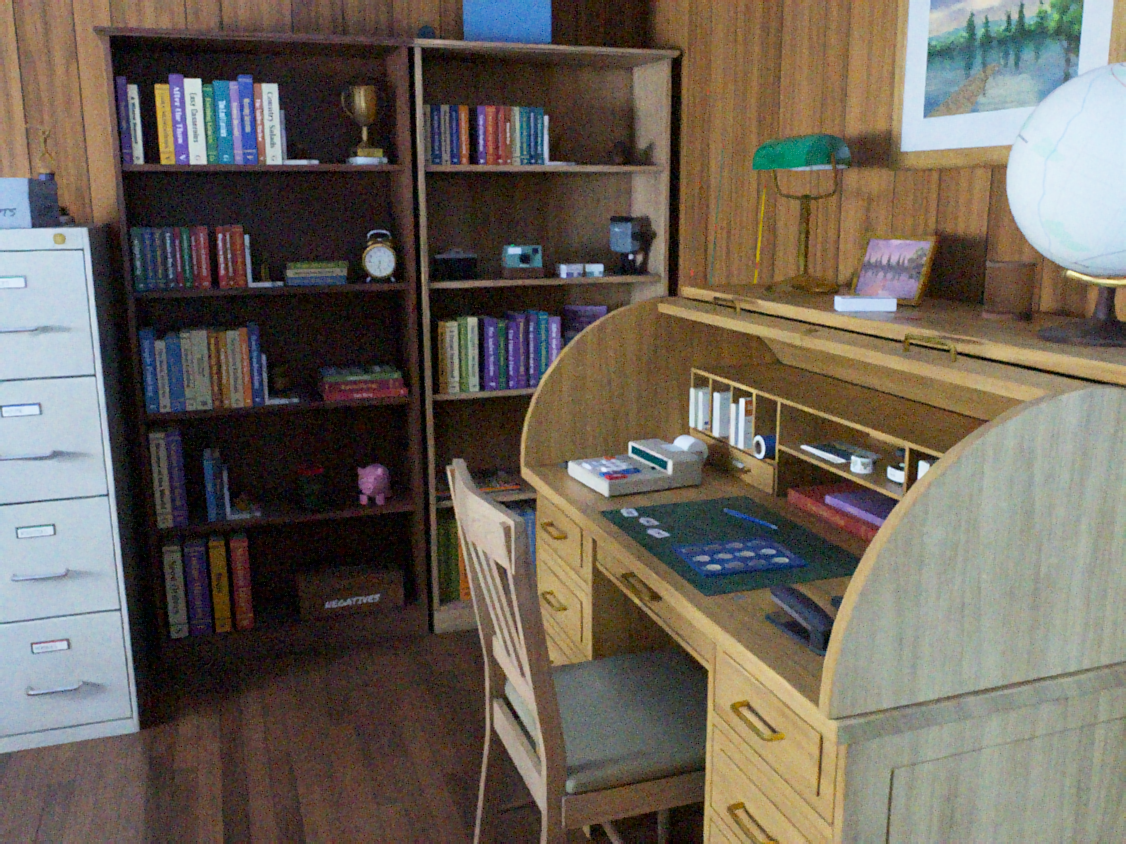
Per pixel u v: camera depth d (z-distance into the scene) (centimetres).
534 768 175.5
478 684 297.5
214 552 306.3
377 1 315.1
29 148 292.3
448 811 235.6
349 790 244.2
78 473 253.4
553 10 333.4
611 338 242.1
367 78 316.4
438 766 254.5
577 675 201.6
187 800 240.1
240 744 265.0
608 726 182.0
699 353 250.6
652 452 228.5
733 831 159.2
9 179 239.3
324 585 320.7
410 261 305.1
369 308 331.0
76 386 249.2
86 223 294.5
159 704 286.2
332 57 311.9
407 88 294.7
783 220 272.9
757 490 221.8
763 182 281.1
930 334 163.5
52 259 241.8
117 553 260.4
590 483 222.7
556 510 229.6
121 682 267.3
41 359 245.4
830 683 123.0
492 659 197.9
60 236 241.3
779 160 222.3
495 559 161.8
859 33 235.6
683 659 208.3
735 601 160.9
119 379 293.2
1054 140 140.3
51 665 260.6
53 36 288.6
